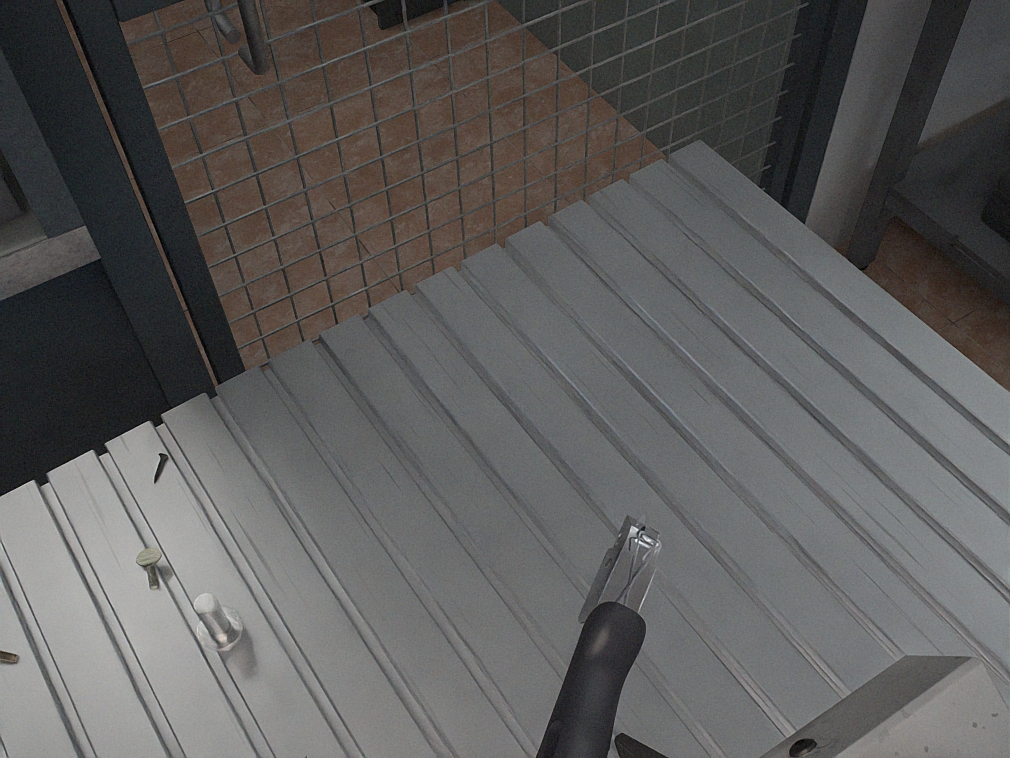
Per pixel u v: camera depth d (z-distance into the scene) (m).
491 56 2.404
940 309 1.925
